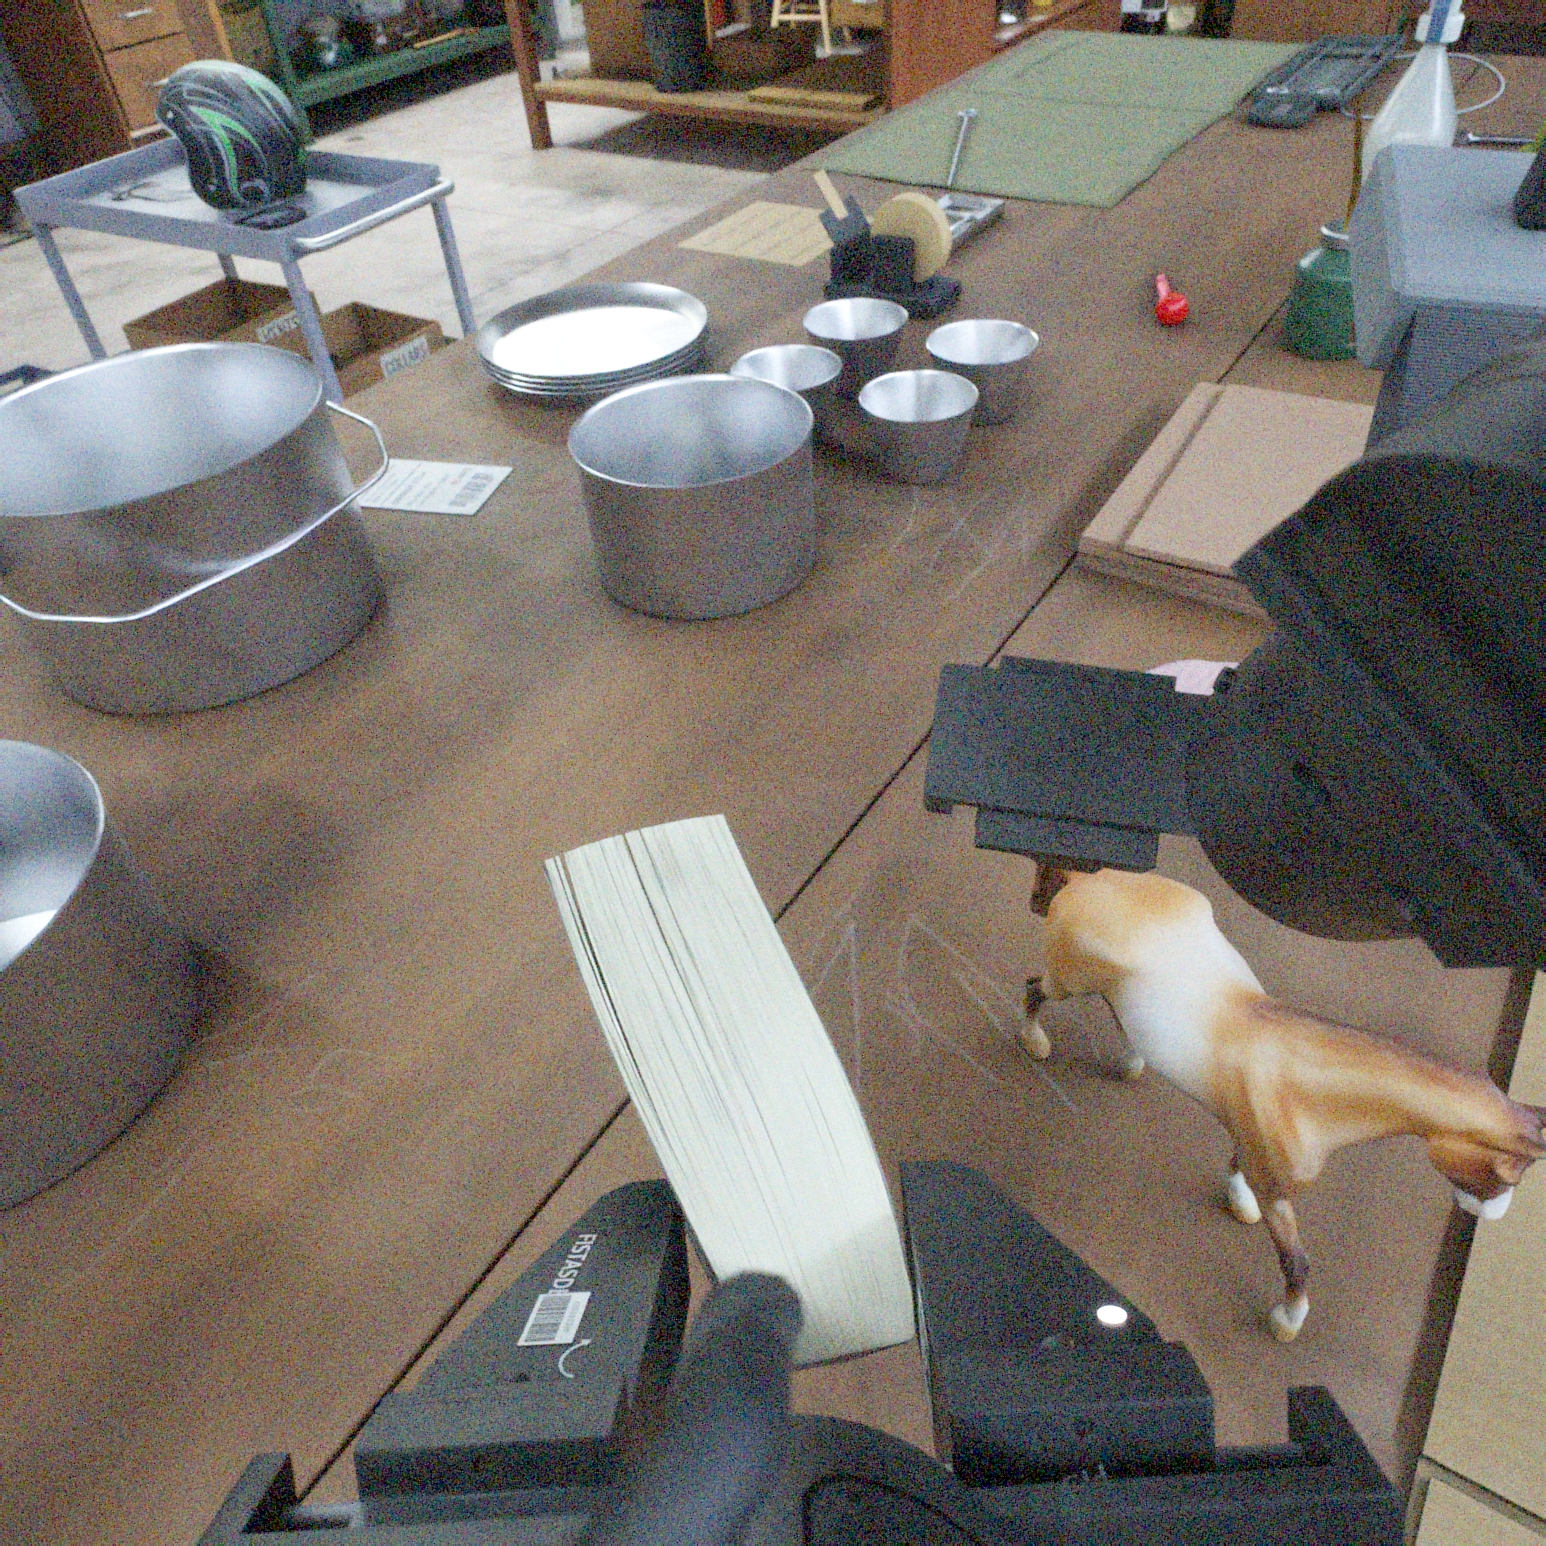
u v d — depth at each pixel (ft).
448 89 18.876
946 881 2.026
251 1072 1.827
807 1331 0.697
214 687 2.477
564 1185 1.655
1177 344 3.548
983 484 3.007
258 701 2.525
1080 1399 0.507
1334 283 3.264
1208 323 3.646
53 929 1.563
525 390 3.453
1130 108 5.426
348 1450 1.419
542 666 2.553
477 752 2.355
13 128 16.193
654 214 13.627
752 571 2.579
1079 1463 0.508
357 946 2.001
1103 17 13.081
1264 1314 1.468
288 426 2.808
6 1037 1.540
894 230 3.749
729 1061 0.767
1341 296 3.279
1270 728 0.426
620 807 2.212
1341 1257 1.514
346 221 7.828
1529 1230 1.500
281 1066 1.832
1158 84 5.710
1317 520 0.314
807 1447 0.447
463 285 8.889
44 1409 1.476
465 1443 0.510
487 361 3.570
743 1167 0.738
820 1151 0.742
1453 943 0.402
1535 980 1.776
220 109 7.936
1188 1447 0.506
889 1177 1.633
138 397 2.760
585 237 13.186
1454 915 0.388
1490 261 0.559
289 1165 1.705
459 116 17.550
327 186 8.738
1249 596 2.511
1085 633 2.519
